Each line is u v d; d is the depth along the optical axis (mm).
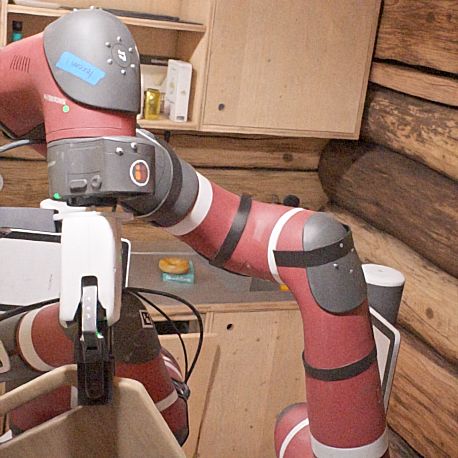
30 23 2560
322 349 988
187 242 1043
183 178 970
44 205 1398
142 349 996
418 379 2494
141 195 721
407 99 2644
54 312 1043
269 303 2505
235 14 2498
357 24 2663
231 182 3007
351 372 997
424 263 2566
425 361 2492
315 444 1068
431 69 2587
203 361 2363
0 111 793
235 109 2596
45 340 1039
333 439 1035
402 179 2631
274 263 989
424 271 2547
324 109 2716
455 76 2473
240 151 2986
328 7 2606
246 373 2567
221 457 2634
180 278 2581
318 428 1046
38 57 727
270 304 2508
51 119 714
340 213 3081
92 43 703
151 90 2506
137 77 734
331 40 2646
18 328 1077
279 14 2551
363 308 1000
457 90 2320
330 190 3082
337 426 1025
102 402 709
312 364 1009
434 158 2468
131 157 689
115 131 710
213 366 2513
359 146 2940
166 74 2697
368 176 2809
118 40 718
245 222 1024
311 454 1167
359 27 2669
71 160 700
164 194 953
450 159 2374
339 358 989
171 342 2288
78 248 686
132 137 695
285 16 2561
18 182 2717
